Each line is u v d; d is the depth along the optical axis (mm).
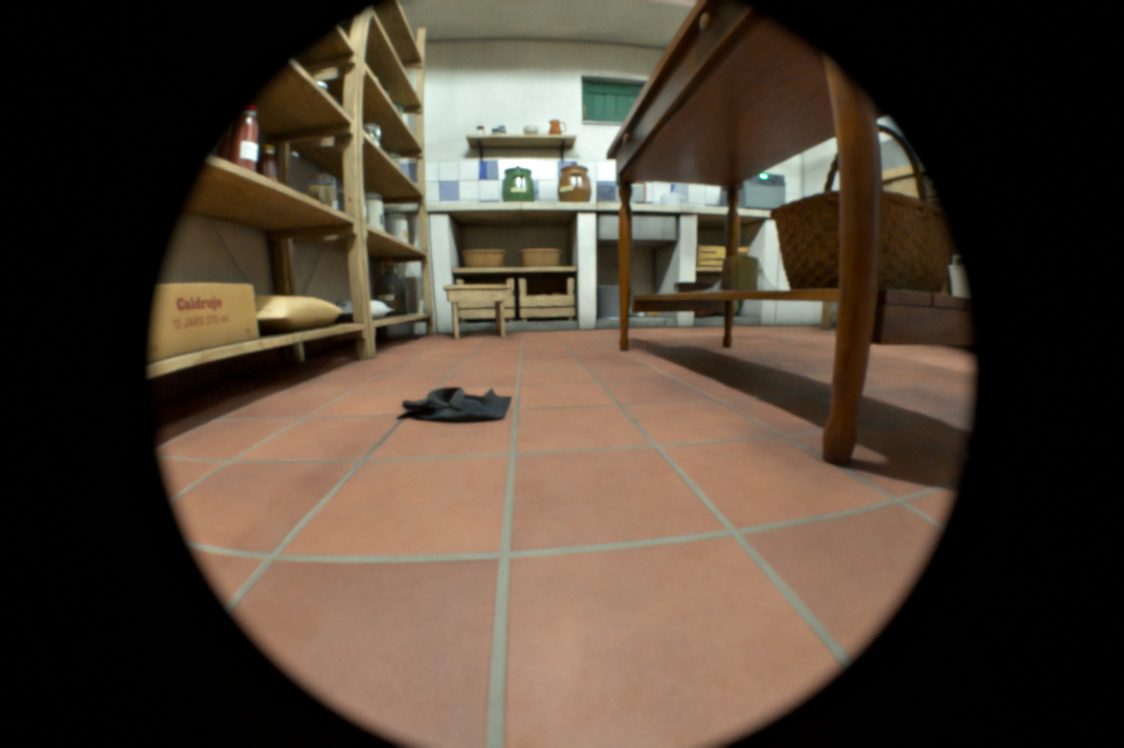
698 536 303
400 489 390
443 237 2274
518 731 150
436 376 999
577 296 2488
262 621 199
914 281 486
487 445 512
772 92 647
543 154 2682
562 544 299
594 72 2588
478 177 2662
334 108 1010
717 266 2670
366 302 1310
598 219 2370
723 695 163
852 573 239
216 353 598
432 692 169
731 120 791
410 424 605
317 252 1535
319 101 950
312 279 1499
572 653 197
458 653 196
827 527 299
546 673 184
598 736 147
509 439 533
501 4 2069
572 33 2431
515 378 955
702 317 2702
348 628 207
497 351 1480
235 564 250
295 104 934
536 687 175
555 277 2874
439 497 375
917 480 357
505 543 301
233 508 332
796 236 564
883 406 634
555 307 2509
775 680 166
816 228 516
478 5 2058
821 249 522
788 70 558
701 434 538
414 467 445
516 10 2146
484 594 244
